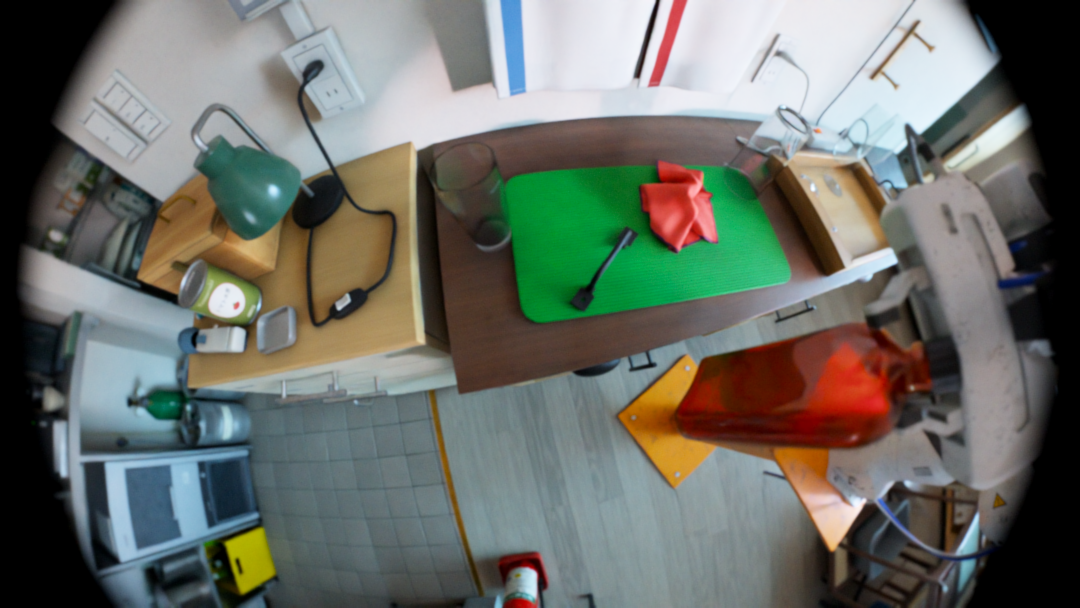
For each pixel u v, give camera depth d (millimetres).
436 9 236
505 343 339
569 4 223
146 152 184
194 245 227
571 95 415
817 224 367
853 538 737
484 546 963
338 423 1112
